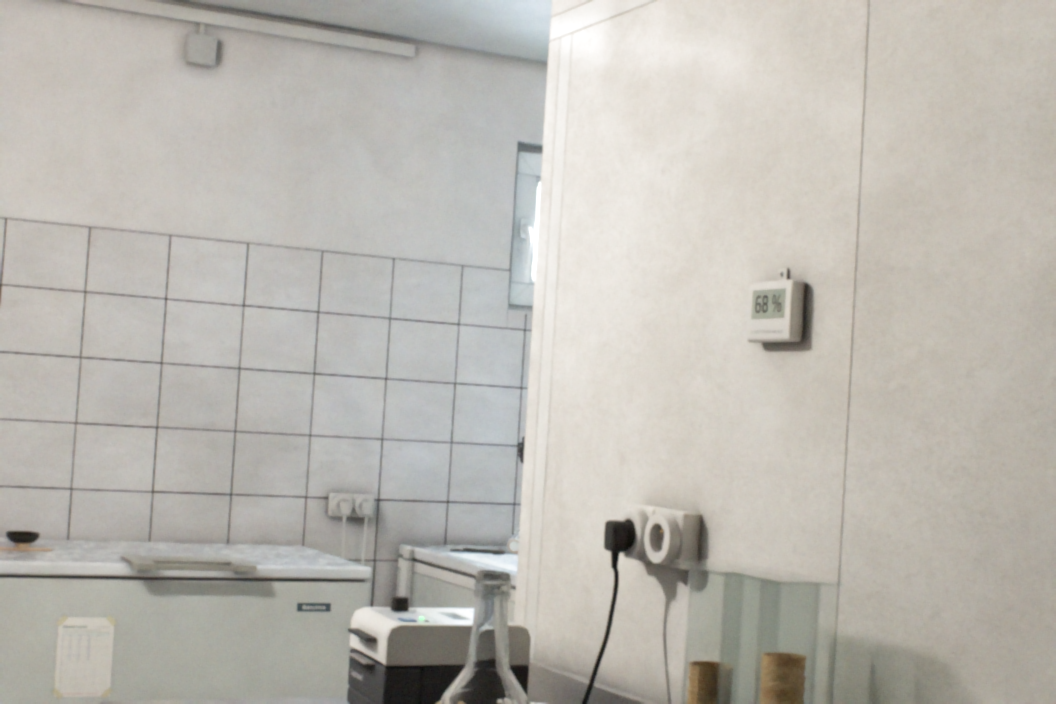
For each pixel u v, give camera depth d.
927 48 1.778
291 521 5.178
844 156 1.899
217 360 5.073
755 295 2.004
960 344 1.697
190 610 4.355
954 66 1.736
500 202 5.528
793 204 1.984
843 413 1.866
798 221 1.972
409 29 5.231
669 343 2.221
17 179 4.806
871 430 1.818
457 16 5.019
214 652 4.383
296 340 5.191
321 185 5.239
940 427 1.715
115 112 4.940
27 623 4.161
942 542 1.699
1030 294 1.609
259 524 5.130
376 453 5.311
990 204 1.671
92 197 4.907
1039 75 1.619
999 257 1.653
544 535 2.511
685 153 2.220
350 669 2.290
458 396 5.445
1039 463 1.581
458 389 5.446
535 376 2.579
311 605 4.509
